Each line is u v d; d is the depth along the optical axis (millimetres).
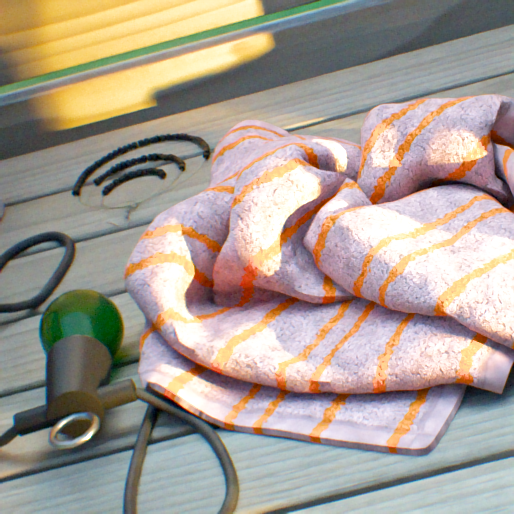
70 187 1025
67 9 1073
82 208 991
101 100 1108
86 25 1079
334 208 773
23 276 932
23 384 830
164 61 1098
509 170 773
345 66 1111
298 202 780
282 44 1098
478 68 1020
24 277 931
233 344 757
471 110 788
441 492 670
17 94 1111
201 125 1053
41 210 1003
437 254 739
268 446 728
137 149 1046
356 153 820
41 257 947
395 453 700
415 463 690
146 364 774
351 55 1107
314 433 720
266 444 730
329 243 764
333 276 769
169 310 771
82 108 1110
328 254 767
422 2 1091
